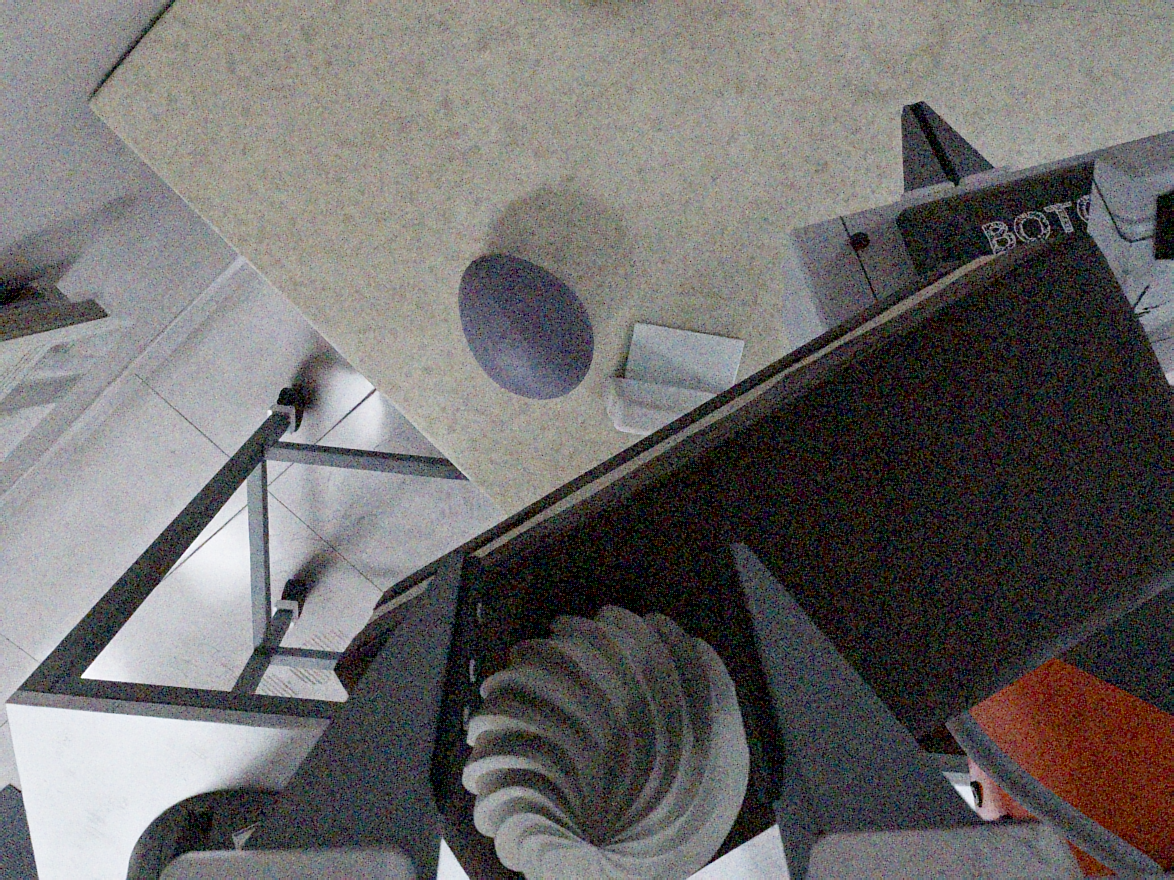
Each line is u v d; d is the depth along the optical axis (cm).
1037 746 21.6
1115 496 11.5
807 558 11.4
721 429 11.9
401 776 7.3
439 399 45.7
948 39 39.0
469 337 39.9
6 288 53.5
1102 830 18.6
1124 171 17.7
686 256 42.9
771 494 11.3
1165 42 39.2
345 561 147.6
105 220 58.1
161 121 40.0
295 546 146.2
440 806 8.0
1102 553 11.6
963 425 11.3
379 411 136.6
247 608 151.1
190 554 146.6
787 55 39.2
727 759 9.9
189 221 78.5
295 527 144.8
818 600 11.4
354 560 147.5
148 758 69.4
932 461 11.3
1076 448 11.4
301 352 132.5
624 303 43.8
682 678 10.1
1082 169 25.4
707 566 11.3
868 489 11.3
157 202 64.6
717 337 44.2
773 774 7.8
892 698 11.6
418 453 139.6
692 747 9.7
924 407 11.3
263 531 122.1
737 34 38.8
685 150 40.8
